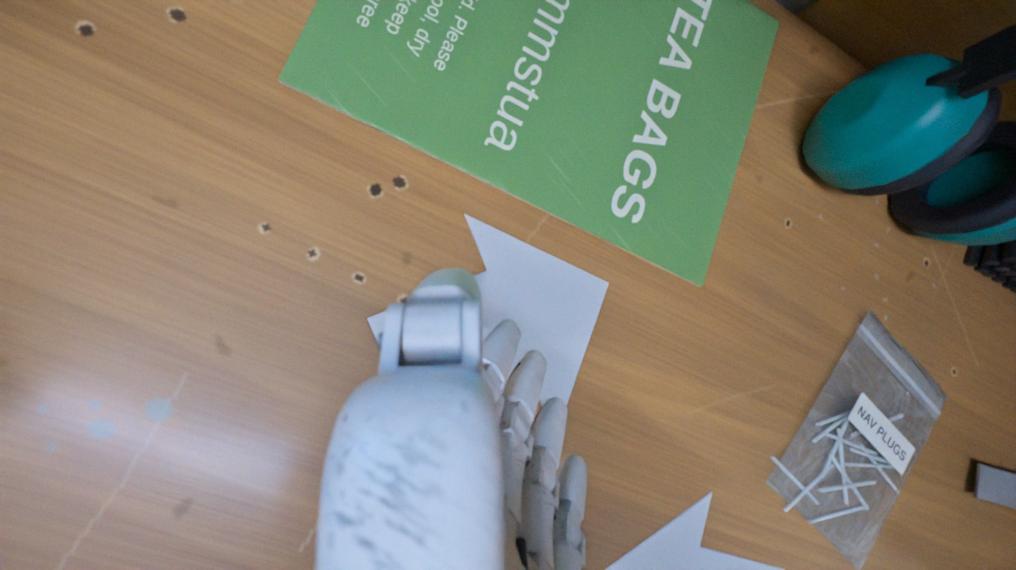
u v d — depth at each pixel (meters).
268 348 0.237
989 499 0.365
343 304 0.248
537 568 0.128
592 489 0.282
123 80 0.227
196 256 0.230
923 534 0.357
